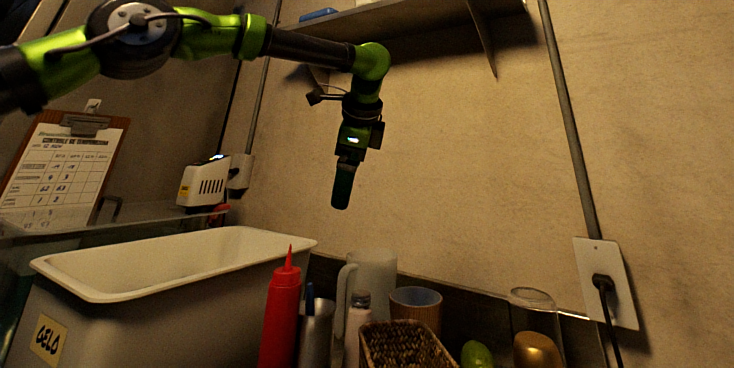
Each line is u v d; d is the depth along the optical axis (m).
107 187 0.979
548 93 0.760
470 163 0.791
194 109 1.241
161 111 1.146
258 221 1.075
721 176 0.561
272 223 1.041
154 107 1.130
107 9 0.297
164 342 0.451
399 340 0.524
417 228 0.796
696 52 0.646
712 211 0.550
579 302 0.592
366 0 0.972
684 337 0.513
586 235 0.624
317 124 1.108
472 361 0.525
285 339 0.475
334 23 0.967
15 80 0.244
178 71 1.224
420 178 0.842
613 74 0.706
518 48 0.842
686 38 0.664
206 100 1.288
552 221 0.660
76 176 0.920
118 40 0.290
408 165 0.874
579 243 0.592
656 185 0.600
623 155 0.642
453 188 0.788
